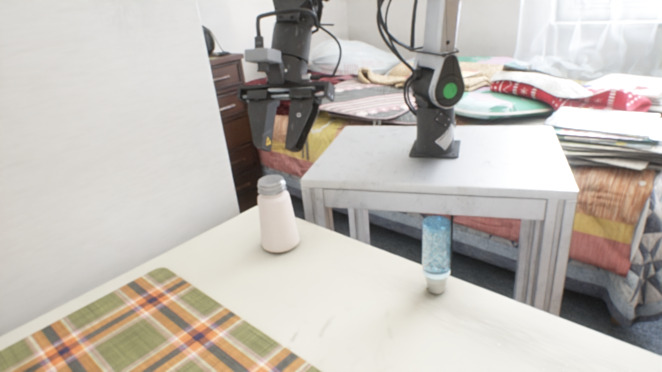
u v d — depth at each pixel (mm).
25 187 583
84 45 597
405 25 3015
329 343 481
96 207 656
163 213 739
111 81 633
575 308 1532
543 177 696
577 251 1381
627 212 1256
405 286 556
